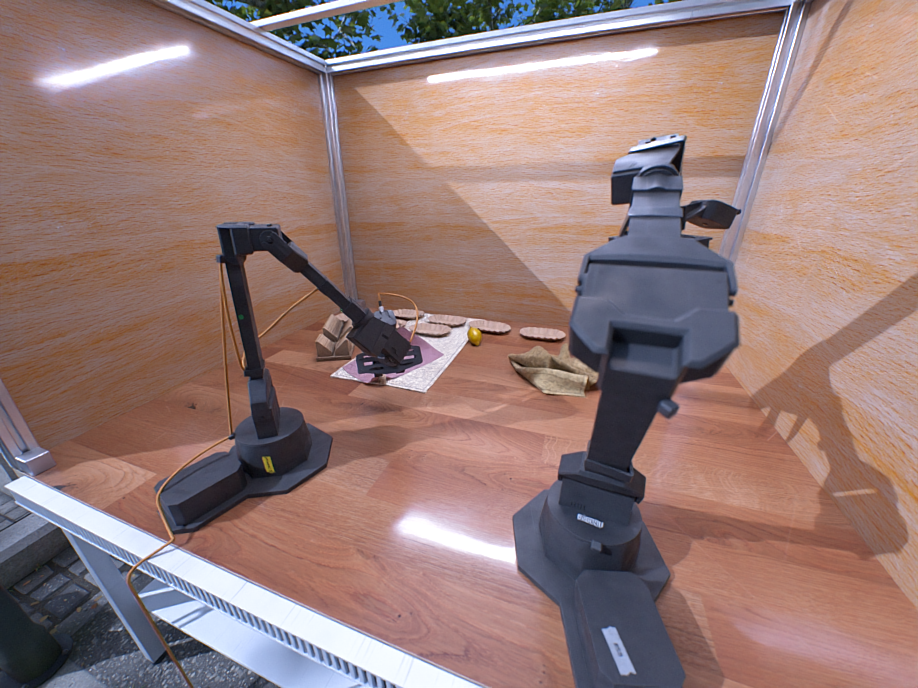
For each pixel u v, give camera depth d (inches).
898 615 16.68
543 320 55.65
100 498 24.34
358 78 51.48
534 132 46.42
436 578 18.98
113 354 32.75
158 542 21.27
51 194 27.42
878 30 24.16
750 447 28.27
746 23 36.00
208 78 37.43
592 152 45.03
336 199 58.61
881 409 20.47
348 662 15.73
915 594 17.05
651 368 8.96
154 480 25.90
